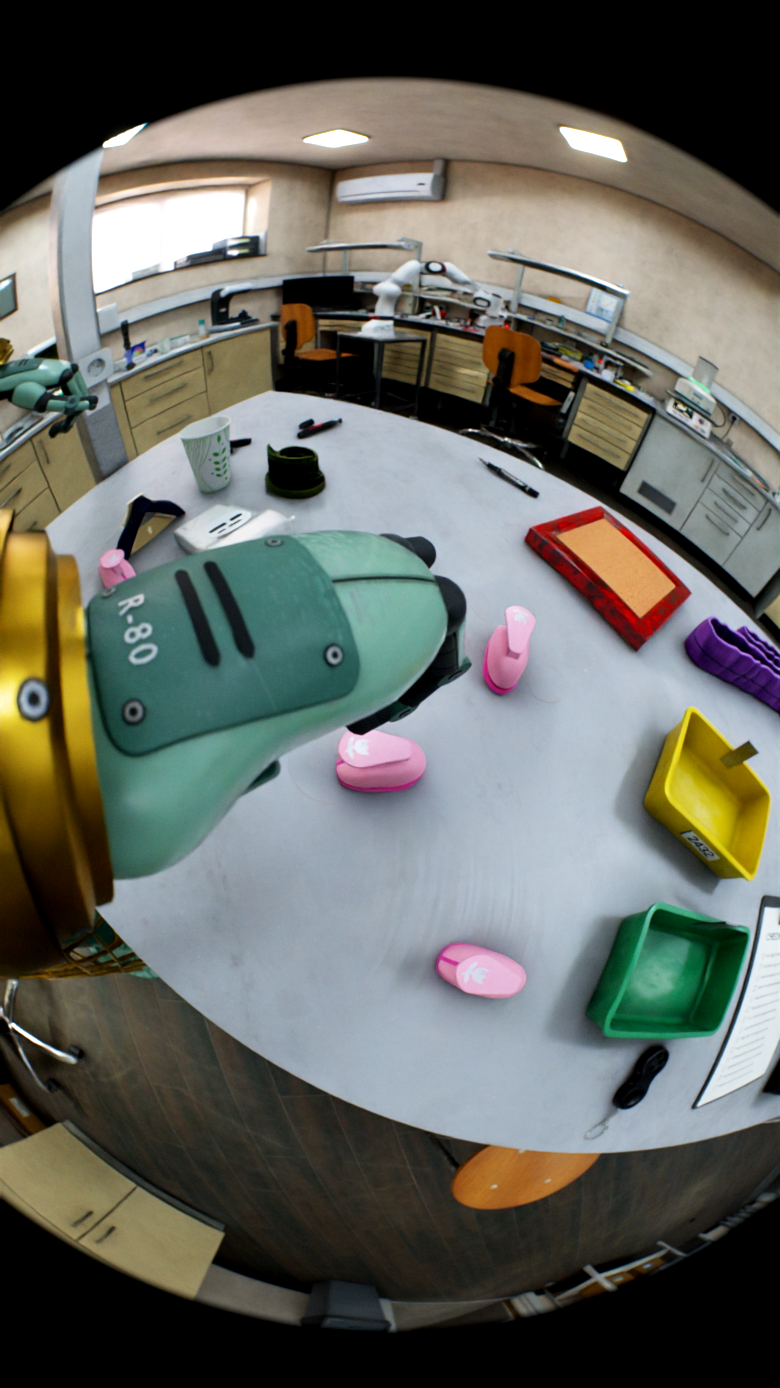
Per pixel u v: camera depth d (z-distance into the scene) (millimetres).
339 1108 660
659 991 240
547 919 284
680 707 396
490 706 372
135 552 438
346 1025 234
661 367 1350
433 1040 231
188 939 252
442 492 530
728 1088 134
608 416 1556
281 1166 483
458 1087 206
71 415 170
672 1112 146
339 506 493
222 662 50
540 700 380
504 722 366
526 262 996
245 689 52
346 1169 507
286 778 325
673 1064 190
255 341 1560
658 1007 230
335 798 322
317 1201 383
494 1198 211
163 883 271
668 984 242
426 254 1368
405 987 254
